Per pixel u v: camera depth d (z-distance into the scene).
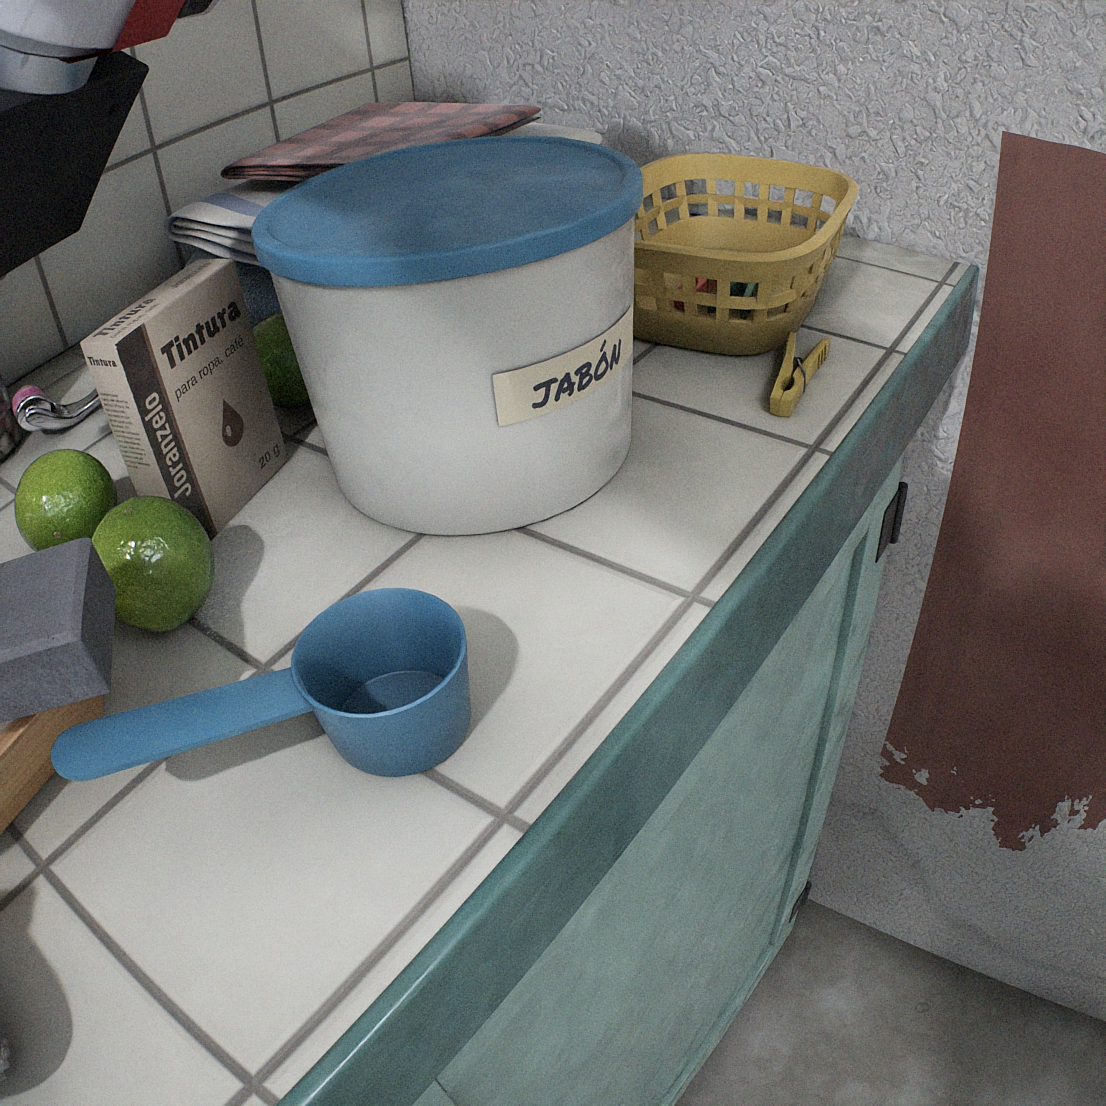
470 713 0.290
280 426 0.443
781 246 0.549
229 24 0.553
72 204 0.318
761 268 0.408
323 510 0.385
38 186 0.278
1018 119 0.470
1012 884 0.876
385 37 0.678
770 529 0.354
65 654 0.231
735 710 0.430
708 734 0.349
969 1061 0.912
